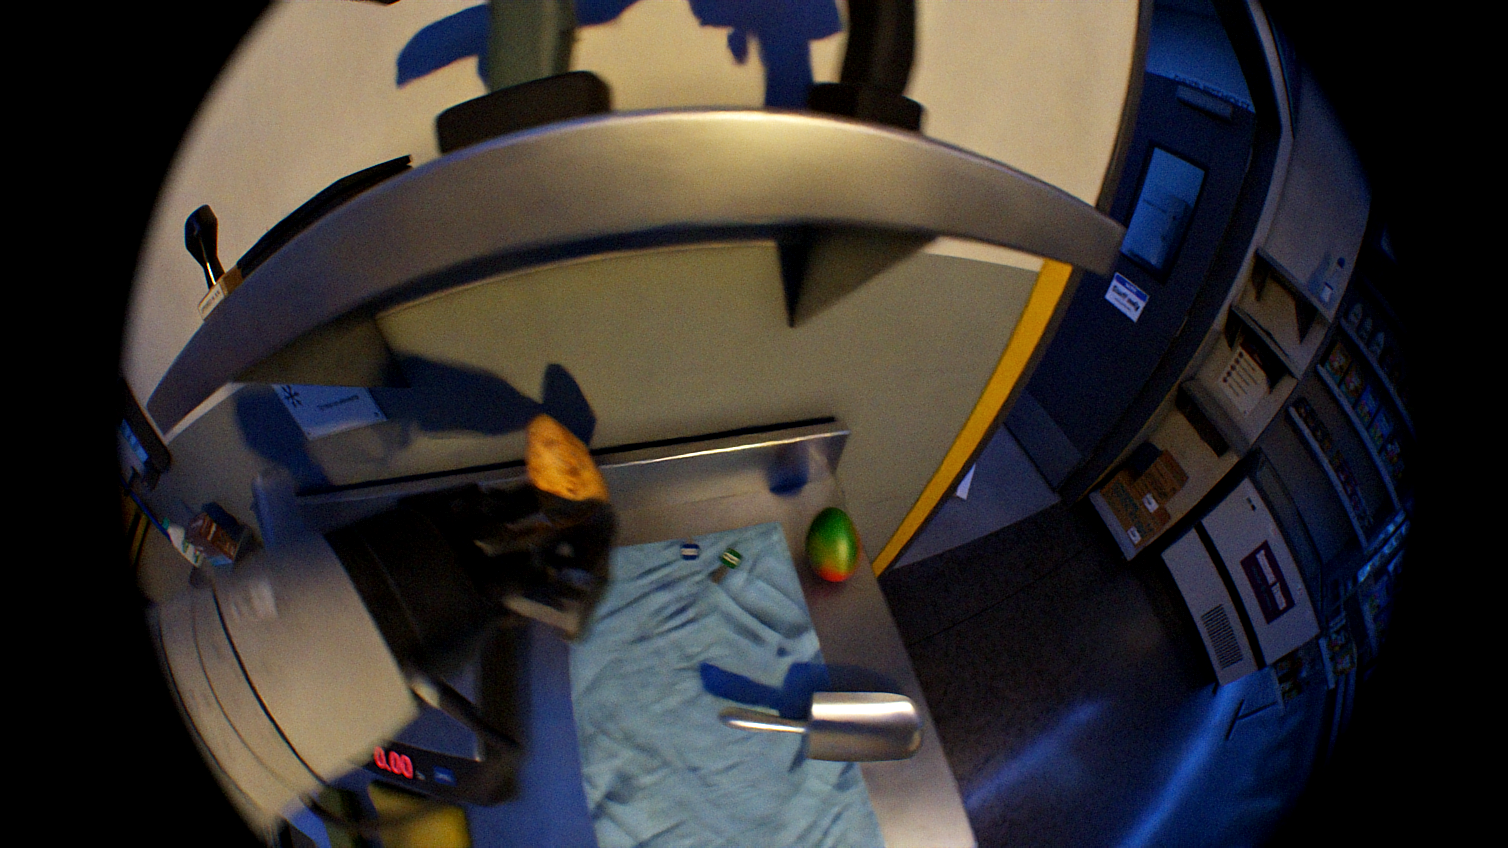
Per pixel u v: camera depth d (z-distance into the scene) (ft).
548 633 1.110
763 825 0.723
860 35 0.357
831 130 0.223
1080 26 0.423
